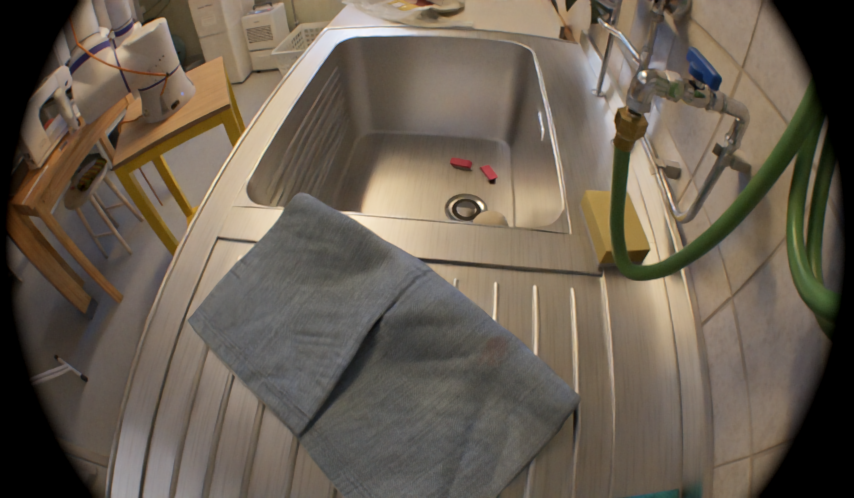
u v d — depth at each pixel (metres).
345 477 0.277
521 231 0.432
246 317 0.369
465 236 0.429
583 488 0.266
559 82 0.635
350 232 0.400
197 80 1.024
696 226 0.344
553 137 0.535
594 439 0.294
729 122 0.270
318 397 0.316
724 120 0.279
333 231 0.404
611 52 0.598
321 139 0.740
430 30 0.772
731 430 0.215
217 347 0.347
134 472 0.249
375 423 0.308
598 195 0.425
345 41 0.766
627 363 0.332
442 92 0.864
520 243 0.422
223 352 0.344
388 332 0.344
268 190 0.548
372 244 0.394
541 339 0.359
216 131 2.078
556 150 0.519
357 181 0.865
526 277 0.402
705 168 0.324
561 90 0.618
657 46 0.412
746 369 0.221
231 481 0.269
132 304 1.358
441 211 0.807
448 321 0.341
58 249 1.553
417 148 0.929
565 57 0.704
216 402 0.317
